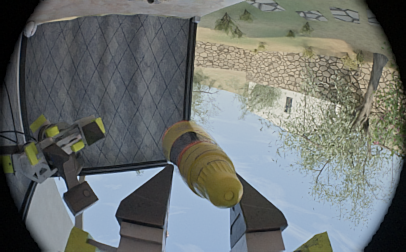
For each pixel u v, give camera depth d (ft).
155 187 0.353
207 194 0.252
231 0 1.652
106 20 2.086
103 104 2.473
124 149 2.824
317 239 0.259
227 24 9.187
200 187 0.284
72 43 1.973
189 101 2.937
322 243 0.248
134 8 1.955
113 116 2.572
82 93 2.247
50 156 0.605
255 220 0.293
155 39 2.535
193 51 2.696
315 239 0.264
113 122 2.597
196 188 0.314
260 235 0.277
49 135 0.683
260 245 0.258
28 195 1.460
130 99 2.652
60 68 2.000
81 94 2.244
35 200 1.954
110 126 2.593
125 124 2.736
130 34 2.349
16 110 1.586
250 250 0.250
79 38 1.968
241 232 0.296
